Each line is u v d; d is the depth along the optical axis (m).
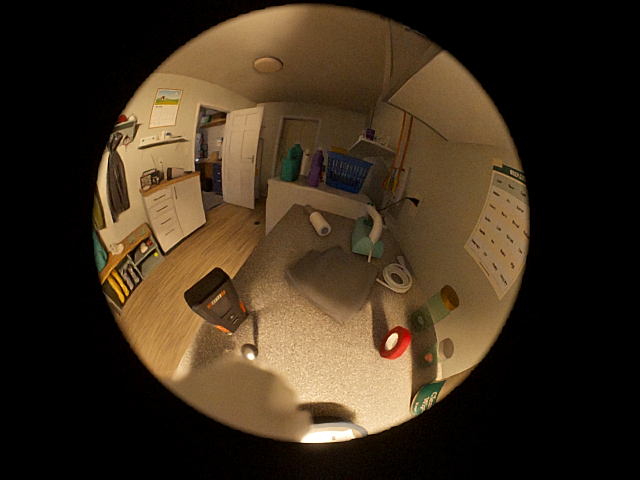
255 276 0.267
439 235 0.291
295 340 0.162
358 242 0.391
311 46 0.339
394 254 0.453
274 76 0.919
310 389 0.077
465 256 0.158
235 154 1.905
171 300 0.532
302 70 0.791
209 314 0.087
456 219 0.218
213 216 1.884
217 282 0.104
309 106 1.924
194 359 0.055
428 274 0.295
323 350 0.150
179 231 1.051
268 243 0.379
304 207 0.674
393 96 0.185
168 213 0.835
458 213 0.211
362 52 0.306
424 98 0.115
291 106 1.964
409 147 0.529
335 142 2.243
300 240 0.427
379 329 0.189
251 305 0.203
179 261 0.925
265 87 1.233
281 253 0.355
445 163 0.262
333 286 0.270
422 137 0.389
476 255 0.116
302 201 0.812
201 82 0.496
